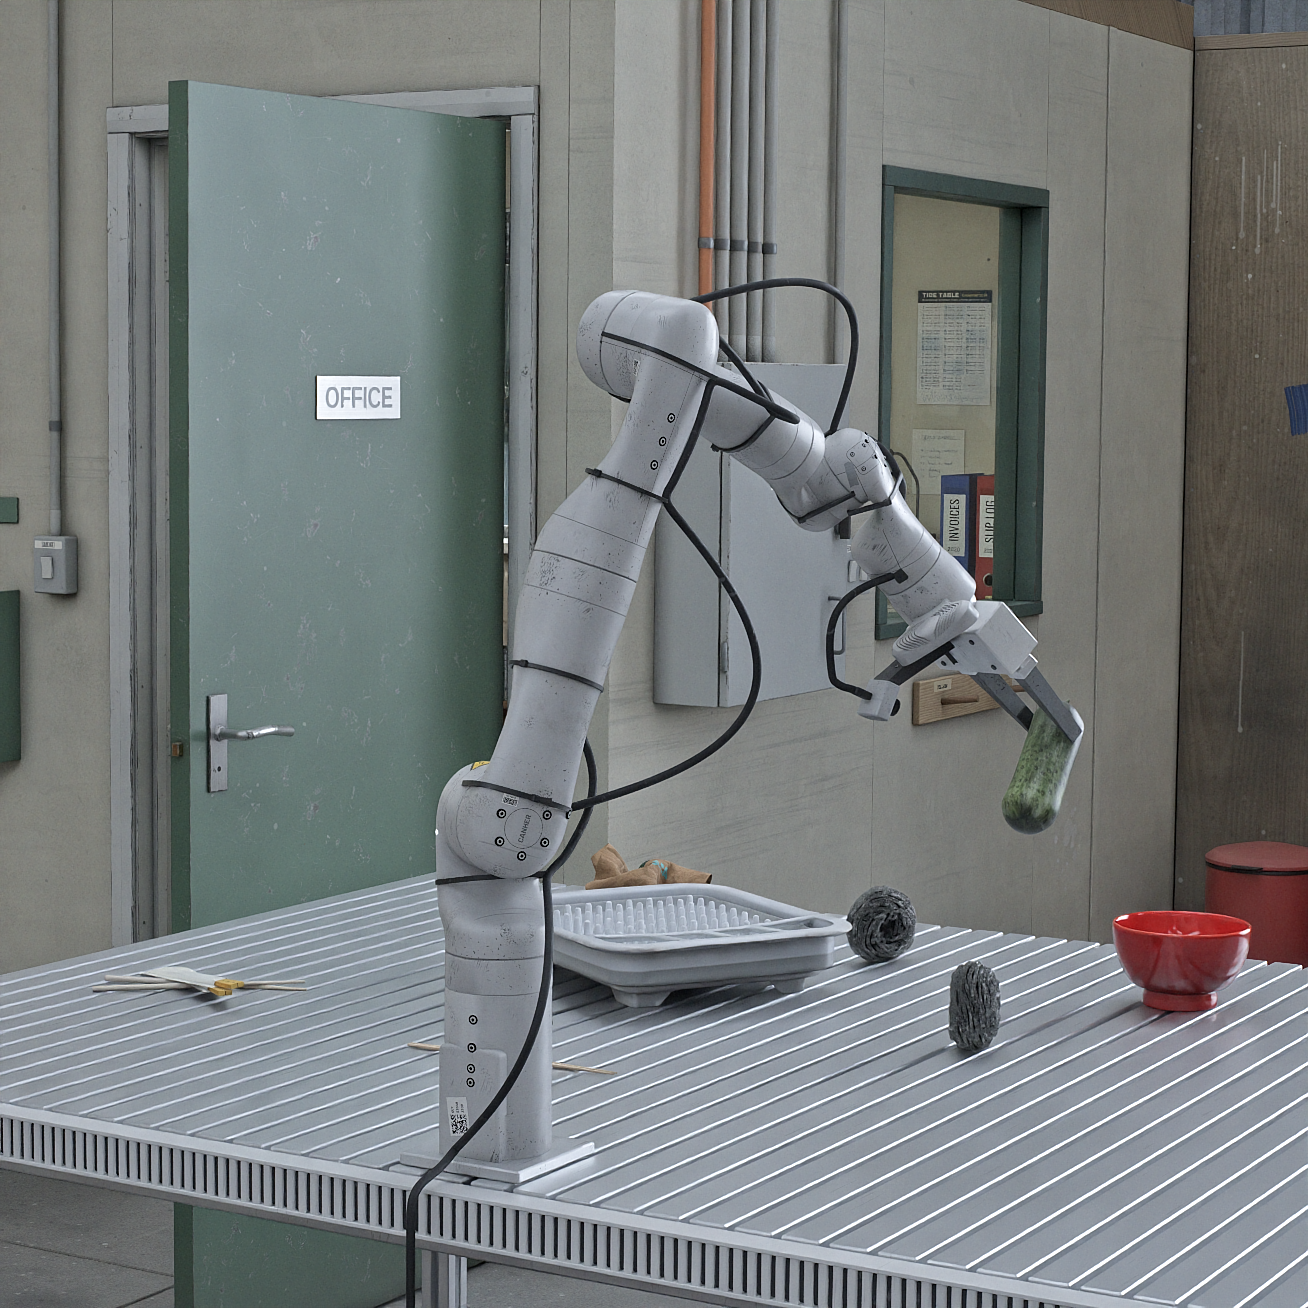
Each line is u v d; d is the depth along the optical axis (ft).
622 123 16.723
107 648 18.764
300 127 15.426
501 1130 8.266
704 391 8.316
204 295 14.870
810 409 17.809
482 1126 8.279
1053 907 22.799
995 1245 7.642
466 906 8.338
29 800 19.186
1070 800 22.979
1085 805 23.251
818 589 18.024
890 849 20.241
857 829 19.785
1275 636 24.455
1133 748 24.081
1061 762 9.452
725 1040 10.059
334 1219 8.329
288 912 12.305
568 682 8.206
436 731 16.730
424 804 16.673
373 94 17.374
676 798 17.663
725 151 17.461
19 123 18.821
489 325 16.941
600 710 16.968
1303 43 23.970
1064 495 22.550
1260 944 23.460
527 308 16.949
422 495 16.496
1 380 19.049
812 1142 8.667
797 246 18.611
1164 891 24.880
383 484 16.193
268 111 15.203
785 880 18.929
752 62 17.757
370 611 16.159
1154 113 23.750
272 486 15.401
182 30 18.118
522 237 16.932
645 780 8.458
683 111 17.302
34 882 19.215
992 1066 9.652
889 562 9.188
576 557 8.203
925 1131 8.845
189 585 14.900
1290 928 23.441
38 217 18.797
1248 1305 7.215
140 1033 10.010
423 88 17.267
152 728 18.798
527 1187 8.154
